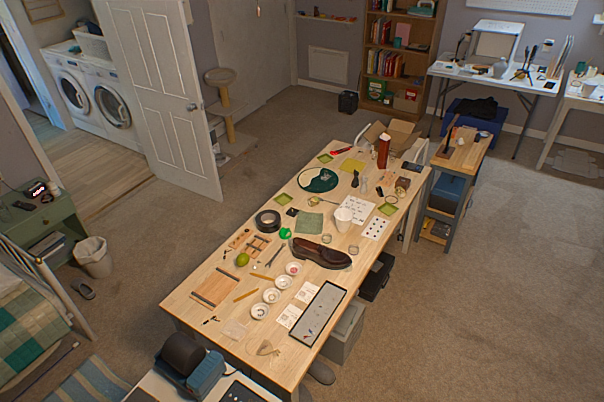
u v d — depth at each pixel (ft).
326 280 5.540
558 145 12.642
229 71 12.193
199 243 9.779
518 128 13.196
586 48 10.977
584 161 11.840
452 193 8.364
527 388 6.710
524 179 11.304
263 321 5.141
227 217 10.511
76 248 8.686
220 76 11.974
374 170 7.730
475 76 11.337
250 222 6.673
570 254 9.020
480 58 12.331
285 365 4.658
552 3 10.772
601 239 9.349
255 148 13.239
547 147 11.127
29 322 6.318
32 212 7.945
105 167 12.688
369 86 14.840
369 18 13.254
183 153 10.551
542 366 6.998
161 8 7.880
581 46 11.014
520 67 11.735
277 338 4.940
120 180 12.076
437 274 8.716
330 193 7.211
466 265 8.885
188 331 5.882
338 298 5.348
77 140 14.172
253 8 13.409
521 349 7.264
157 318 8.106
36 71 13.283
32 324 6.366
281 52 15.876
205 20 11.714
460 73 11.548
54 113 14.574
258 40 14.198
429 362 7.138
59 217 8.405
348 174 7.659
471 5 11.880
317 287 5.537
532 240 9.411
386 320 7.854
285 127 14.309
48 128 15.006
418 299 8.217
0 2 12.061
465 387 6.763
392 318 7.885
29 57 12.978
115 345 7.659
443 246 9.371
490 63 11.969
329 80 16.194
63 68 12.810
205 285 5.608
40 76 13.331
